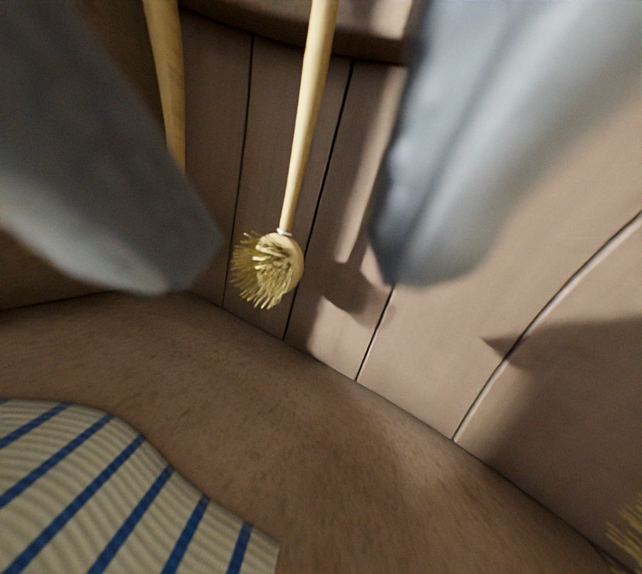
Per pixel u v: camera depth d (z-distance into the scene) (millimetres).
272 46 156
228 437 114
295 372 175
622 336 131
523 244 133
